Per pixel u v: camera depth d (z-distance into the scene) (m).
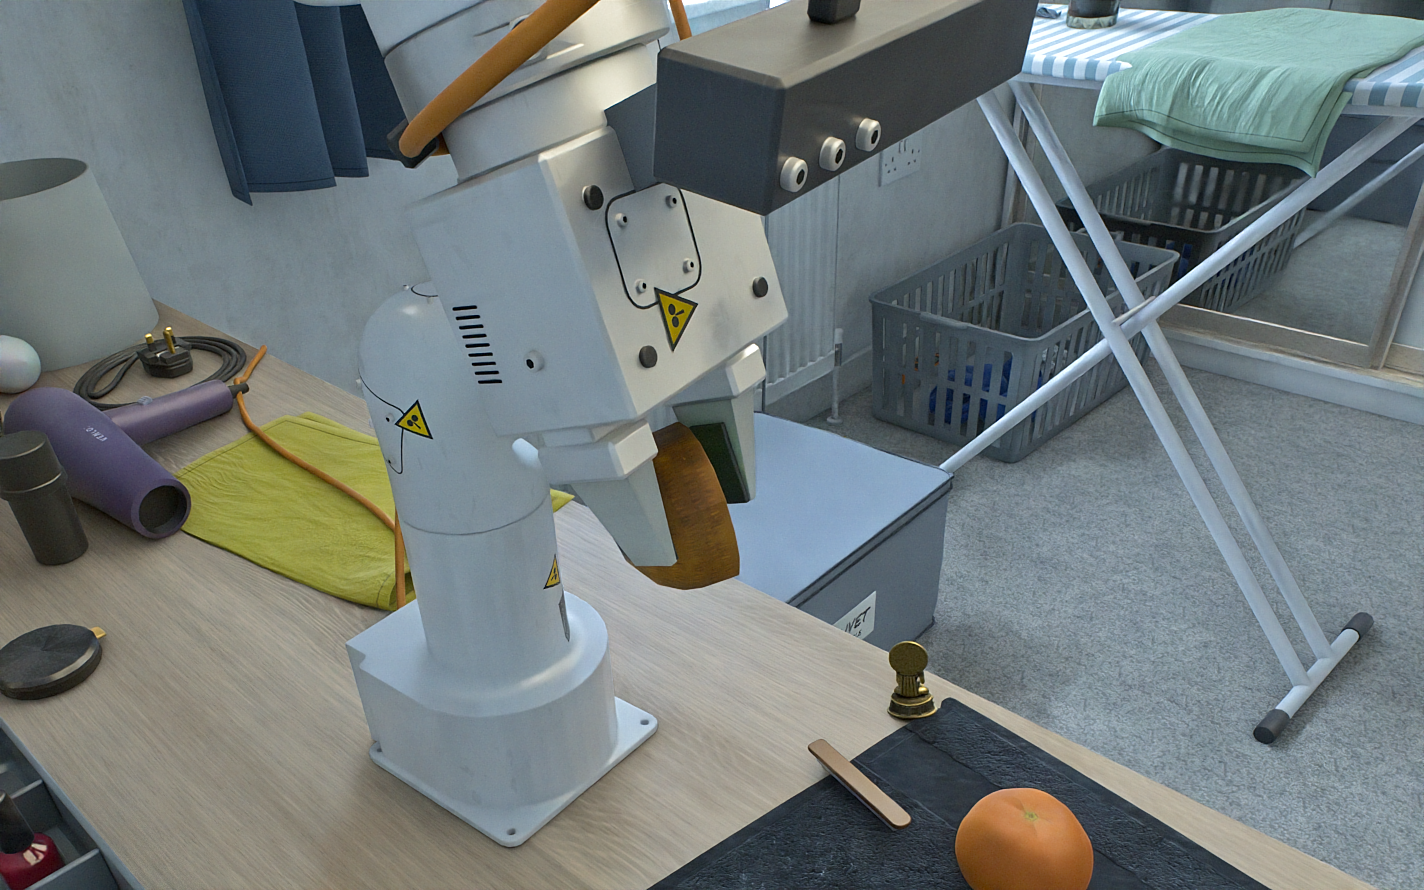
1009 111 2.738
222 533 0.929
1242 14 1.585
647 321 0.315
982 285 2.963
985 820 0.553
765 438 1.976
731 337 0.341
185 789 0.692
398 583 0.746
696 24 1.974
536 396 0.334
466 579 0.580
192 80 1.449
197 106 1.466
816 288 2.341
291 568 0.879
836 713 0.702
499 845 0.636
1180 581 2.045
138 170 1.448
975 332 2.315
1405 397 2.415
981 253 2.710
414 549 0.585
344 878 0.626
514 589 0.590
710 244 0.332
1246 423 2.480
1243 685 1.815
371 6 0.298
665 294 0.319
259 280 1.616
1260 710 1.766
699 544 0.367
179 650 0.808
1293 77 1.304
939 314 2.854
